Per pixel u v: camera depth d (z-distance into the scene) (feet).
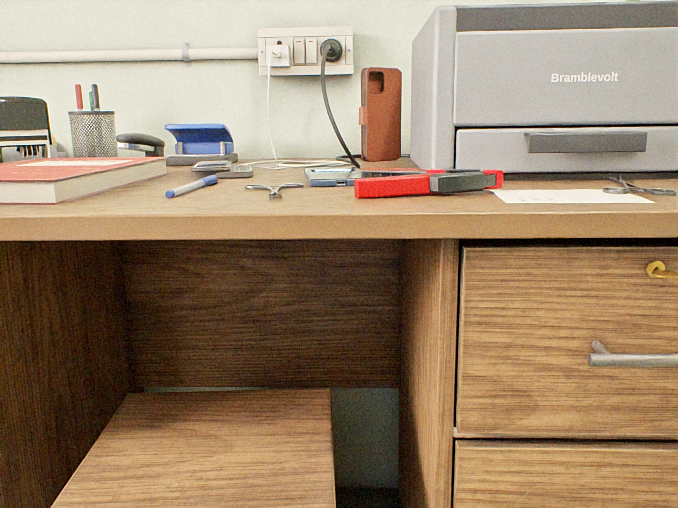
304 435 2.508
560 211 1.767
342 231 1.802
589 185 2.352
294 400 2.815
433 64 2.455
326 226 1.801
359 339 4.104
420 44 2.973
